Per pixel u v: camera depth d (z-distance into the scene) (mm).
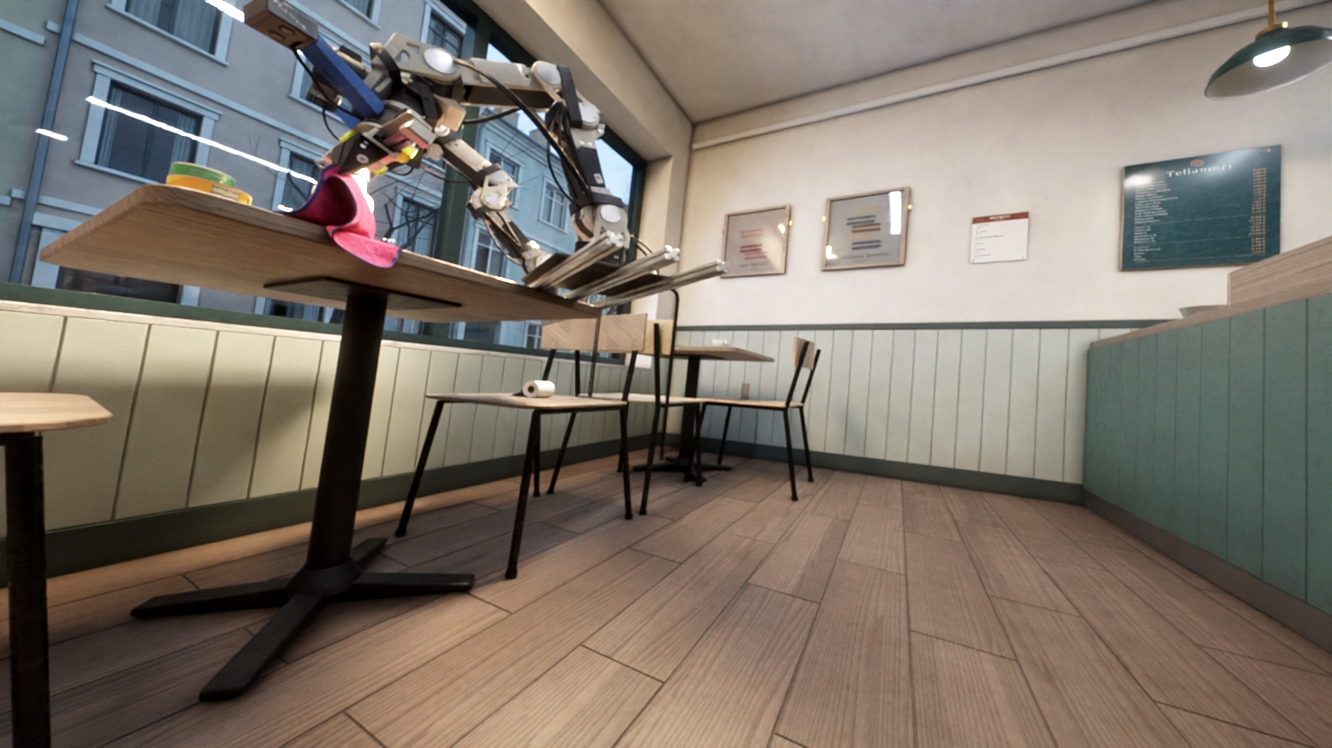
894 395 2079
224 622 647
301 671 555
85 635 603
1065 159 1864
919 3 1850
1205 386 1071
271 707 495
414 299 741
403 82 525
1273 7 1321
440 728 480
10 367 699
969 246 2000
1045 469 1782
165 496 858
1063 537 1293
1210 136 1657
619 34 2068
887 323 2124
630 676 581
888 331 2122
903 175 2169
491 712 506
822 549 1083
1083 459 1729
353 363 726
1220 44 1672
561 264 586
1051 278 1843
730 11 1944
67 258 593
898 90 2225
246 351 951
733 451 2434
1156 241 1687
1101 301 1758
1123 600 895
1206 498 1042
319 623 659
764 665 620
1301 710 591
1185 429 1134
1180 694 609
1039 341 1839
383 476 1224
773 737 496
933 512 1487
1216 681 643
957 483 1918
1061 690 603
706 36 2092
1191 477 1099
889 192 2176
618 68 2077
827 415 2220
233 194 548
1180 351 1175
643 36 2114
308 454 1063
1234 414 974
